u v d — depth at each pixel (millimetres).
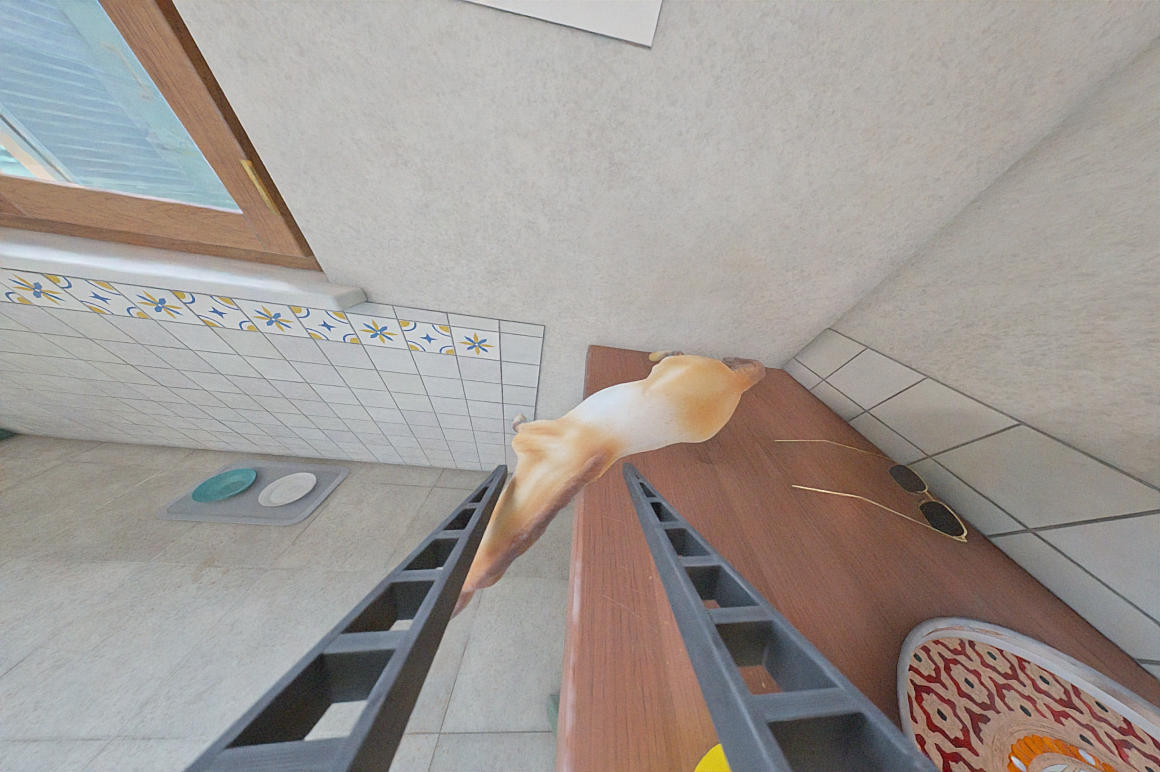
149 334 553
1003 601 228
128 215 404
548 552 857
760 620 54
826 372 491
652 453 313
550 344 559
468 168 337
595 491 258
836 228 381
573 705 145
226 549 741
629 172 337
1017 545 263
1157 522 206
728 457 326
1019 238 307
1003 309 307
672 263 424
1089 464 237
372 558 774
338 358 596
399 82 283
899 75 272
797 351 559
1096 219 262
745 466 318
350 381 657
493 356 580
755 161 326
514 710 582
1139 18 244
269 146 325
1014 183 319
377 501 911
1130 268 241
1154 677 198
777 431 388
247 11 251
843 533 261
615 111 296
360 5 247
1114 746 162
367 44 264
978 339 321
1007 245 314
